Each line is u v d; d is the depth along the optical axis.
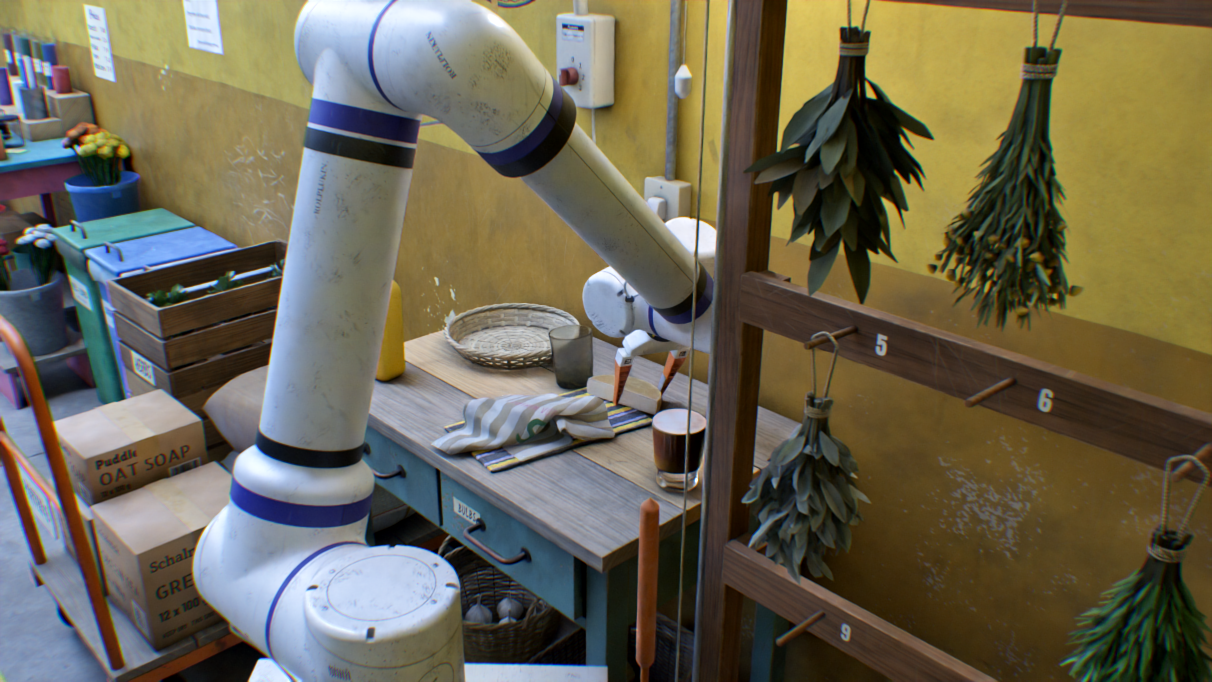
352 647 0.983
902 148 0.978
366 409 1.156
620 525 1.462
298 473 1.115
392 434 1.740
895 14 1.443
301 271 1.088
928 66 1.428
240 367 2.639
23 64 3.839
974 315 1.476
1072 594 1.477
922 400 1.578
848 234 0.992
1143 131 1.245
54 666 2.342
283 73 2.792
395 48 0.984
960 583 1.614
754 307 1.218
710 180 1.775
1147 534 1.372
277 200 3.020
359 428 1.150
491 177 2.230
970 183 1.428
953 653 1.659
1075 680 1.509
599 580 1.462
